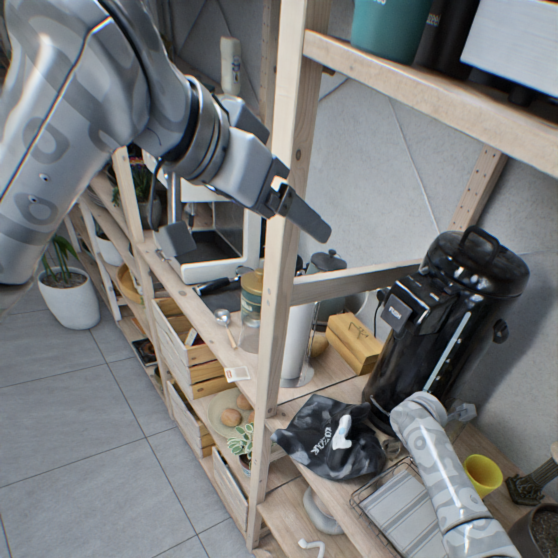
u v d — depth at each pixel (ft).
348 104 3.020
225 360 2.957
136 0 0.725
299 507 3.874
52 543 4.479
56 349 6.454
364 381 3.189
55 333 6.690
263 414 2.639
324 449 2.583
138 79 0.750
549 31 0.886
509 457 3.037
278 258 1.731
